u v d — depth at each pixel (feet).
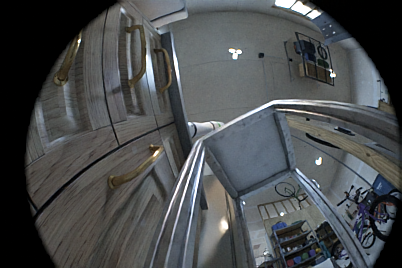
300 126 3.569
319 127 2.537
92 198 0.240
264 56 5.457
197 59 5.838
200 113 8.006
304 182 1.250
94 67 0.173
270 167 1.672
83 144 0.220
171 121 1.139
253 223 15.513
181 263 0.275
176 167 1.169
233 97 7.379
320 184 11.988
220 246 1.483
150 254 0.270
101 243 0.220
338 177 10.398
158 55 0.732
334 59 3.595
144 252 0.424
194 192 0.620
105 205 0.295
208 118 8.207
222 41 5.007
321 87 5.906
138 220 0.476
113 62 0.267
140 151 0.599
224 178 1.615
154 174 0.762
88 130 0.241
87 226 0.181
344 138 1.599
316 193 1.025
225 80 6.730
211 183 3.055
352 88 4.413
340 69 3.967
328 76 3.884
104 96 0.290
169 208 0.472
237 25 4.044
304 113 0.662
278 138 1.431
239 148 1.519
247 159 1.602
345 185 8.847
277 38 4.283
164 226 0.386
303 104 0.613
